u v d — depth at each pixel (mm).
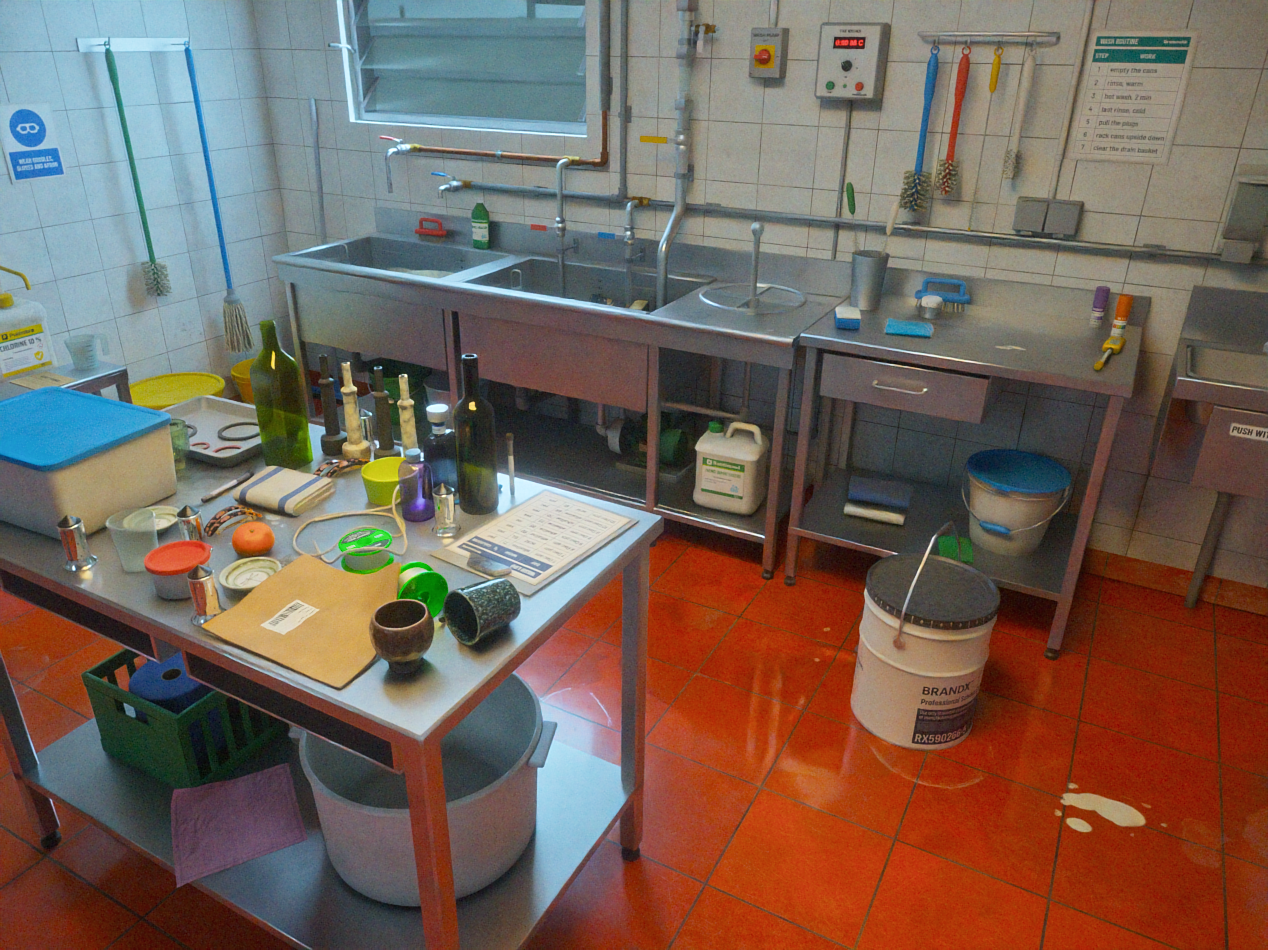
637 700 1879
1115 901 1993
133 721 1930
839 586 3118
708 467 3199
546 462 3619
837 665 2728
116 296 3802
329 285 3632
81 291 3671
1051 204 2785
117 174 3696
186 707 1946
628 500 3330
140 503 1738
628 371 3131
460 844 1643
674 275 3461
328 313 3733
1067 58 2673
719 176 3314
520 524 1695
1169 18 2526
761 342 2805
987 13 2728
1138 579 3124
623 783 1988
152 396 3770
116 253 3763
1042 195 2835
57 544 1630
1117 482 3040
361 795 1946
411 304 3497
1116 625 2923
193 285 4103
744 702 2575
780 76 3026
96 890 2002
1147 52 2574
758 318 2998
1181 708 2565
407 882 1658
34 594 1794
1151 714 2542
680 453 3477
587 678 2666
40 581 1558
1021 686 2647
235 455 1900
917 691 2333
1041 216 2810
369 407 4135
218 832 1859
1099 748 2419
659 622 2922
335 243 3945
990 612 2263
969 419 2590
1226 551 2957
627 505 3332
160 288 3859
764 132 3177
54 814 2090
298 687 1287
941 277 3051
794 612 2977
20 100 3329
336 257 3950
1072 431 3050
